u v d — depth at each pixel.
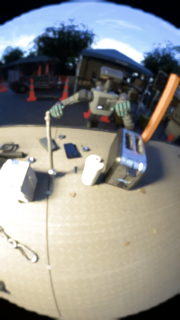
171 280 0.145
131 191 0.488
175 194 0.518
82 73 5.030
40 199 0.384
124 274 0.223
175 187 0.558
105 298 0.139
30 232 0.290
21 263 0.197
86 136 0.707
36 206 0.361
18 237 0.262
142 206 0.440
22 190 0.305
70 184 0.457
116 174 0.417
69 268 0.230
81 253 0.278
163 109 0.585
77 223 0.353
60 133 0.680
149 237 0.337
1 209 0.307
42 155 0.531
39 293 0.122
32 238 0.277
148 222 0.387
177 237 0.326
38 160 0.506
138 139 0.509
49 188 0.424
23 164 0.349
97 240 0.319
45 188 0.420
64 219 0.354
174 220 0.397
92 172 0.383
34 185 0.400
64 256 0.260
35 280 0.164
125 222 0.380
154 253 0.282
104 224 0.366
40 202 0.376
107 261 0.264
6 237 0.231
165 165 0.687
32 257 0.228
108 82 0.713
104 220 0.377
